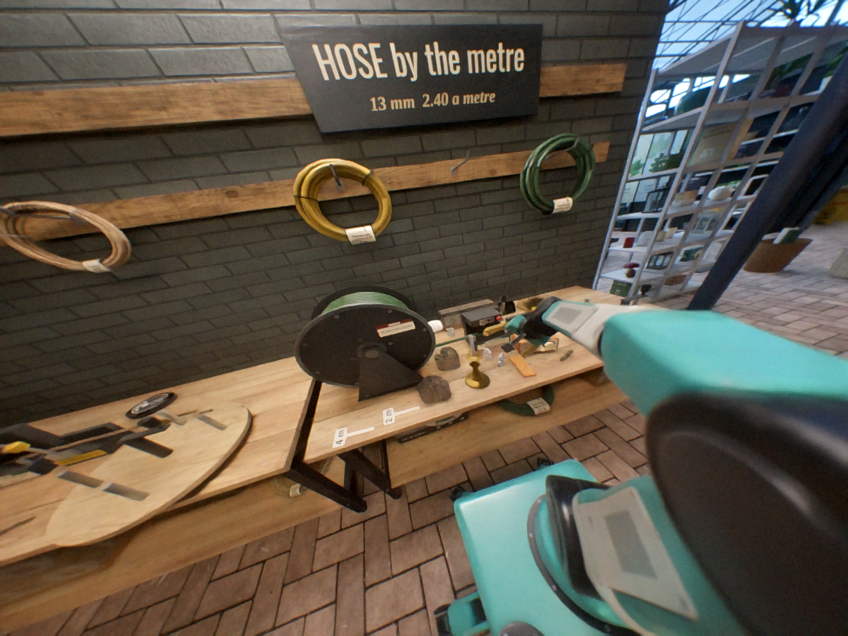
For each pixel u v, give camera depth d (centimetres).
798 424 5.4
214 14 52.4
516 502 40.2
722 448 6.7
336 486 82.9
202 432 66.9
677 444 8.3
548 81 76.0
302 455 111.5
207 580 85.7
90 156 58.9
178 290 81.5
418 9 60.6
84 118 54.2
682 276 242.8
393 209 86.6
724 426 6.8
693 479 7.6
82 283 72.8
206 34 53.6
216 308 88.6
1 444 61.7
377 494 104.2
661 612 11.7
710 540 7.1
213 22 53.0
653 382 11.8
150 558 82.0
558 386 127.1
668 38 544.5
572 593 25.6
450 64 66.2
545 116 83.4
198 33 53.2
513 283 124.9
